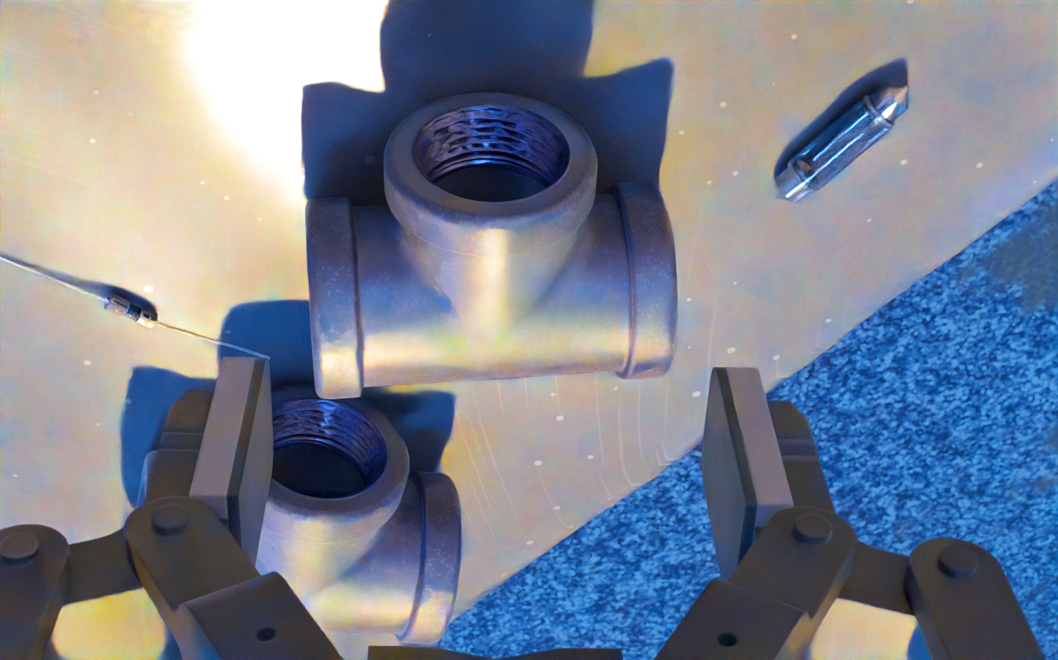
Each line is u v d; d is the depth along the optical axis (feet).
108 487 1.202
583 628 4.349
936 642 0.672
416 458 1.230
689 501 4.041
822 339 1.204
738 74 1.023
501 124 0.989
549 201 0.922
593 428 1.225
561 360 1.002
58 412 1.141
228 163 1.013
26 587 0.668
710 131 1.050
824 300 1.172
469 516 1.285
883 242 1.141
